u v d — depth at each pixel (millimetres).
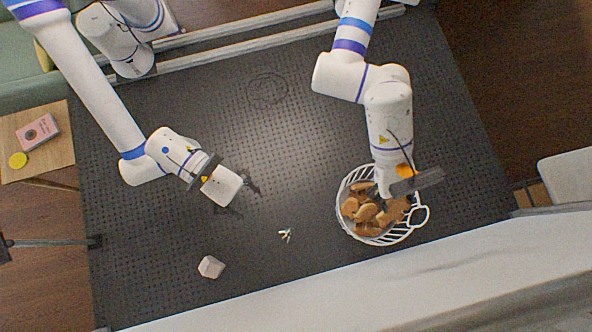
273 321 691
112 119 863
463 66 2377
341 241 1310
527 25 2451
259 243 1313
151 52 1449
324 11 1561
